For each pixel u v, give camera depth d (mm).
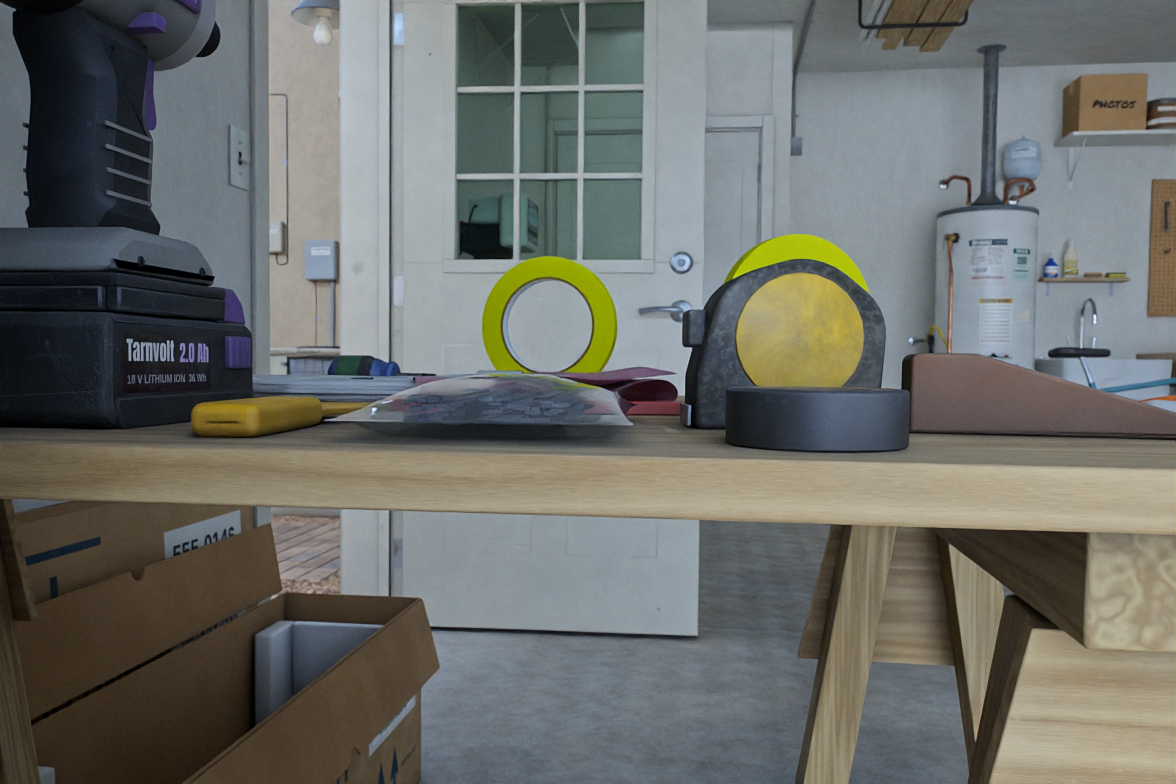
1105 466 260
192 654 1527
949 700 2315
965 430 377
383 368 765
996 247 5156
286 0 6234
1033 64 5641
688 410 397
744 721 2164
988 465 263
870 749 2013
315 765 1284
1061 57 5510
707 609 3153
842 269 657
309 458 287
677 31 2729
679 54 2732
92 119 374
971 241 5208
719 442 328
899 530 753
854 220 5839
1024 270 5183
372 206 2889
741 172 5029
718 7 4793
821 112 5838
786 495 269
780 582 3557
